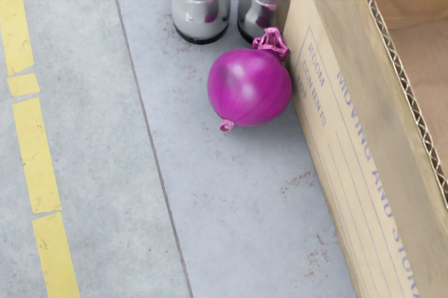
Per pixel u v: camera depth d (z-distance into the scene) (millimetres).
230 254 540
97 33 1434
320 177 550
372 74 325
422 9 577
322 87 471
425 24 607
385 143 348
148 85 590
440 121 573
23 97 1381
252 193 557
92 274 1258
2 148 1342
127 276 1258
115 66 1408
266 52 536
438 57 595
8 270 1257
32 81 1393
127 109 1374
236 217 550
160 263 1268
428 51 597
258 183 560
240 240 544
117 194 1313
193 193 557
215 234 545
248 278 533
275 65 522
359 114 402
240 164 566
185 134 574
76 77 1398
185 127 576
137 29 609
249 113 524
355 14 317
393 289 418
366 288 486
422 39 601
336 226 536
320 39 447
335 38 400
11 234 1282
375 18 282
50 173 1325
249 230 547
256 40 553
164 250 1276
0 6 1456
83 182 1320
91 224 1292
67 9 1455
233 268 536
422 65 592
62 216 1296
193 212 551
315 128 522
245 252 540
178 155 568
